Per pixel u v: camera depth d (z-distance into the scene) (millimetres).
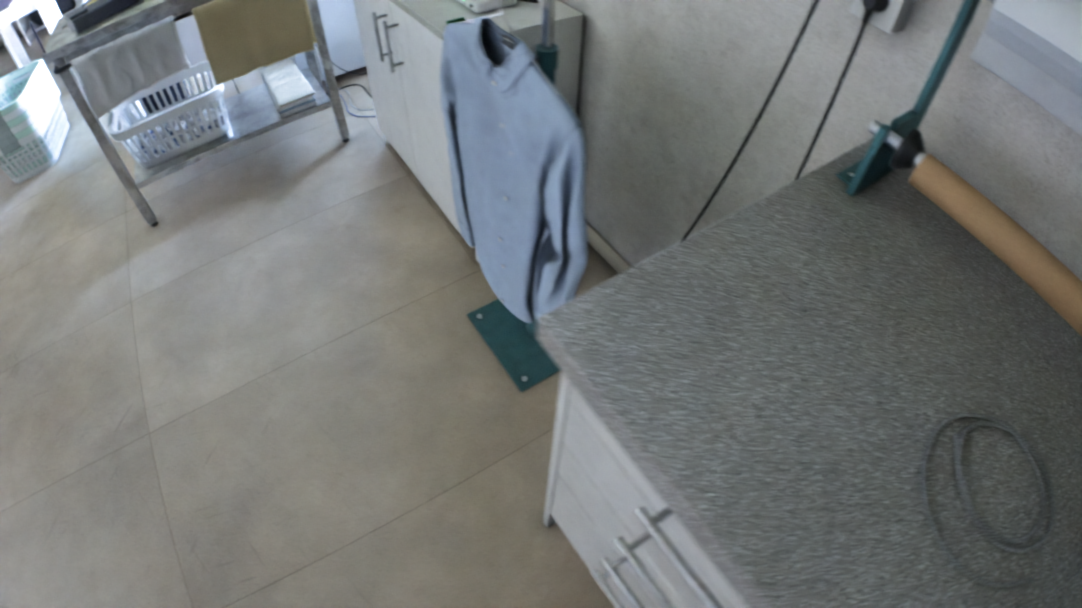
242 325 1610
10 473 1222
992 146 606
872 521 391
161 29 1369
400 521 1251
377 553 1198
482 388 1491
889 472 418
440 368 1529
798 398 469
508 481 1324
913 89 682
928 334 513
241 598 1100
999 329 517
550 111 793
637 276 560
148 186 2073
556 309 532
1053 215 556
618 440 479
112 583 1075
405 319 1635
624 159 1462
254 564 1157
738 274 563
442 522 1254
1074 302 423
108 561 1110
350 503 1274
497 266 1336
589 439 675
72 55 1295
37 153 2119
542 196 964
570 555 1207
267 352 1549
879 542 379
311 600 1114
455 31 953
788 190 656
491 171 1118
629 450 466
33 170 2169
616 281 555
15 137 1970
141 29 1342
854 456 430
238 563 1154
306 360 1536
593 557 965
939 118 665
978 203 502
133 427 1365
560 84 1425
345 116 2348
